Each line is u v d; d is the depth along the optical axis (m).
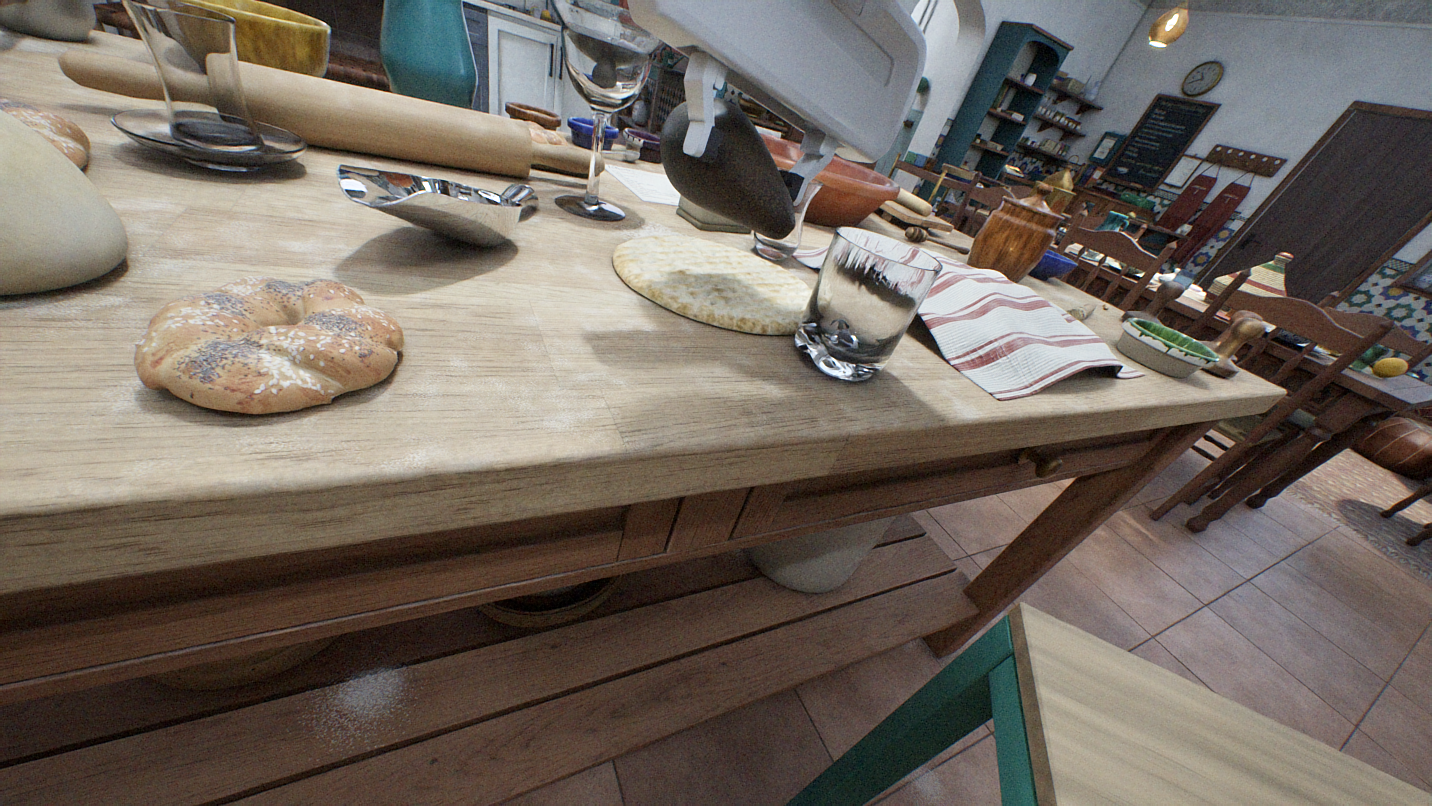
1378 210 4.047
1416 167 3.877
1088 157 5.716
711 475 0.282
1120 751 0.260
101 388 0.190
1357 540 2.381
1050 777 0.242
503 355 0.278
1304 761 0.286
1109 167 5.606
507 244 0.405
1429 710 1.529
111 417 0.181
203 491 0.170
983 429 0.389
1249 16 4.592
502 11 2.874
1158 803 0.243
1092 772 0.247
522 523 0.323
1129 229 4.281
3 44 0.469
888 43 0.303
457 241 0.384
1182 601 1.640
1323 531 2.362
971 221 2.609
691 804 0.838
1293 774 0.277
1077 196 5.585
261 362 0.193
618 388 0.282
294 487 0.182
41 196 0.209
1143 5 5.180
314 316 0.215
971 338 0.459
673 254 0.458
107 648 0.248
